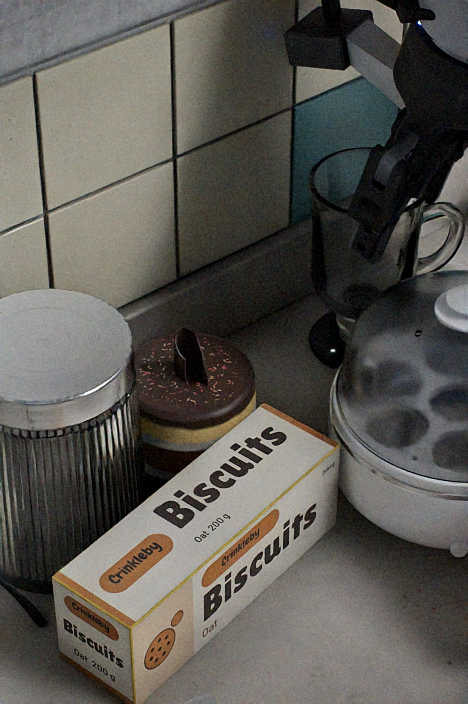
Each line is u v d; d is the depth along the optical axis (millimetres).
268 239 1197
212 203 1137
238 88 1094
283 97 1126
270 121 1131
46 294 994
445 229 1309
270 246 1191
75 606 937
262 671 976
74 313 980
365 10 1059
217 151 1113
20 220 1032
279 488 992
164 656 955
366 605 1015
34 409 924
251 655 985
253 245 1192
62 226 1057
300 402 1155
